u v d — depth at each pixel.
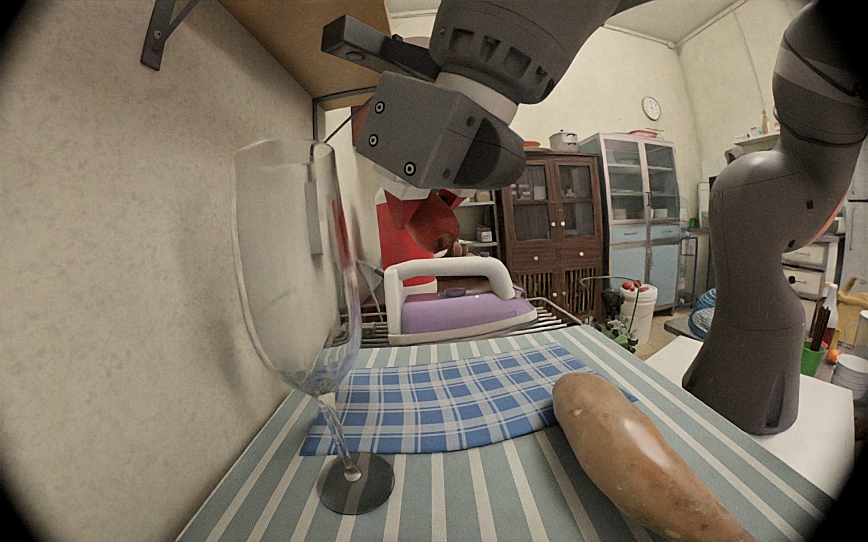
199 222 0.182
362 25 0.160
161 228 0.141
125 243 0.110
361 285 0.720
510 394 0.239
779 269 0.182
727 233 0.245
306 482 0.145
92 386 0.074
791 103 0.105
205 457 0.141
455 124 0.126
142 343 0.116
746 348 0.220
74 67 0.054
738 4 0.826
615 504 0.090
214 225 0.202
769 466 0.062
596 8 0.097
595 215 1.750
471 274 0.452
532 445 0.168
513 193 1.799
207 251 0.192
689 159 2.038
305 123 0.403
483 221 2.231
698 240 1.917
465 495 0.134
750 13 0.772
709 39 1.333
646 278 1.810
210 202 0.196
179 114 0.147
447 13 0.120
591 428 0.125
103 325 0.089
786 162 0.155
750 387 0.201
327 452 0.176
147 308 0.125
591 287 1.834
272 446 0.179
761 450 0.075
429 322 0.423
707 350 0.302
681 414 0.145
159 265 0.139
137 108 0.106
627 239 1.775
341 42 0.156
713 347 0.286
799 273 0.842
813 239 0.149
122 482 0.069
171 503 0.094
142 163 0.120
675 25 1.505
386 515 0.122
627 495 0.082
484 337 0.431
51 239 0.060
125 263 0.110
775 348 0.180
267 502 0.122
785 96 0.109
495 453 0.168
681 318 0.954
